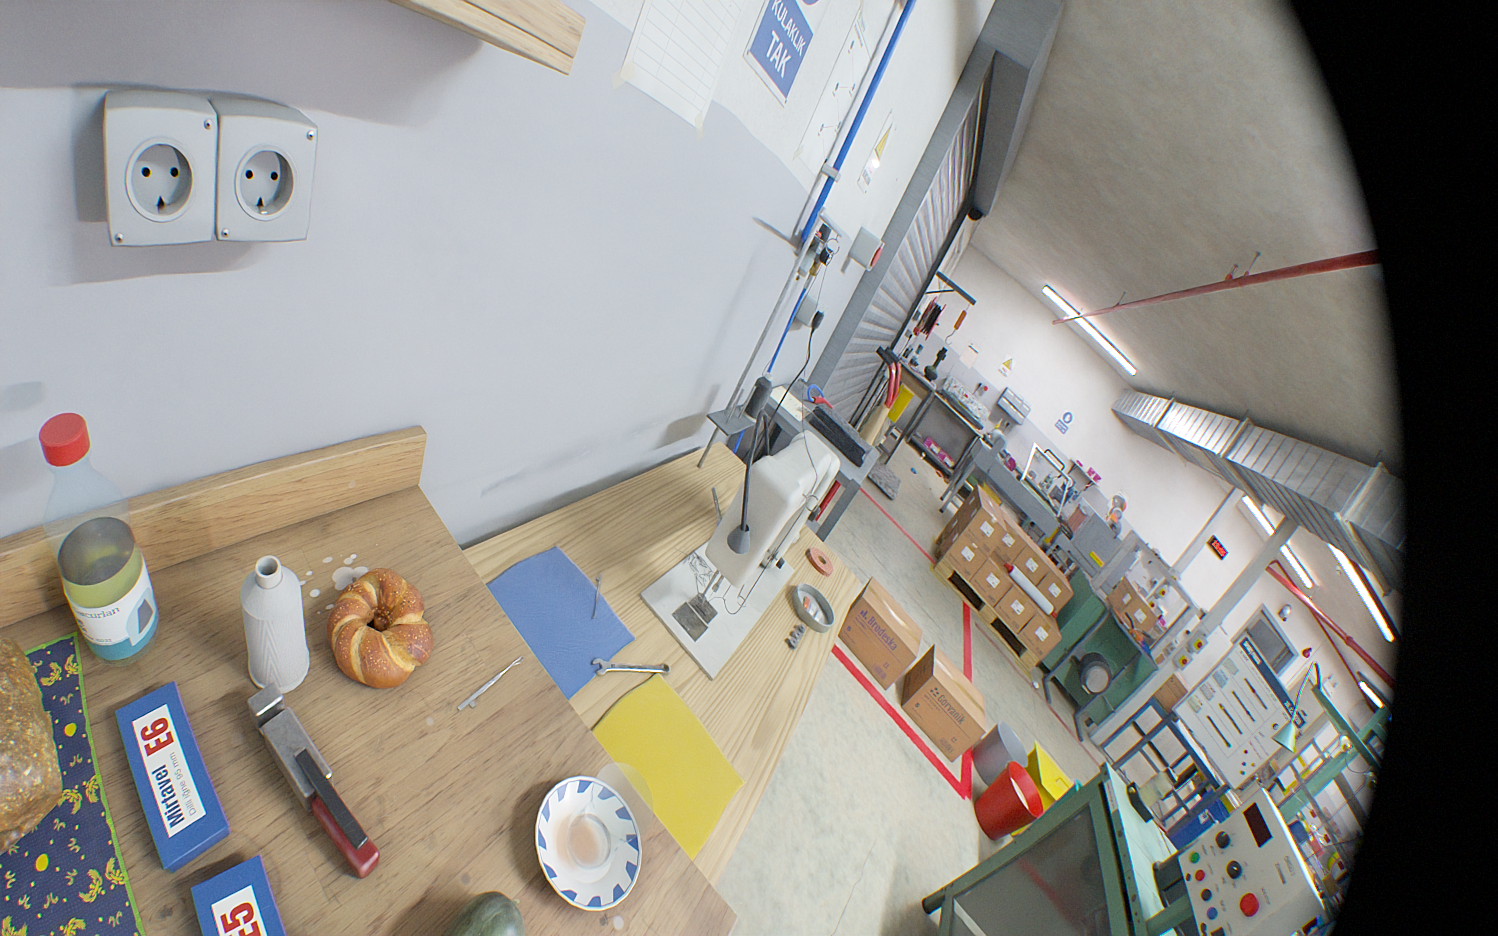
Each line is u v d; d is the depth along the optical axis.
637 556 0.925
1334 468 1.307
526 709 0.480
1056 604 3.475
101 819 0.241
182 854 0.251
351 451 0.508
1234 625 4.241
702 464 1.276
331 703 0.393
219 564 0.420
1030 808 1.849
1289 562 3.316
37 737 0.214
